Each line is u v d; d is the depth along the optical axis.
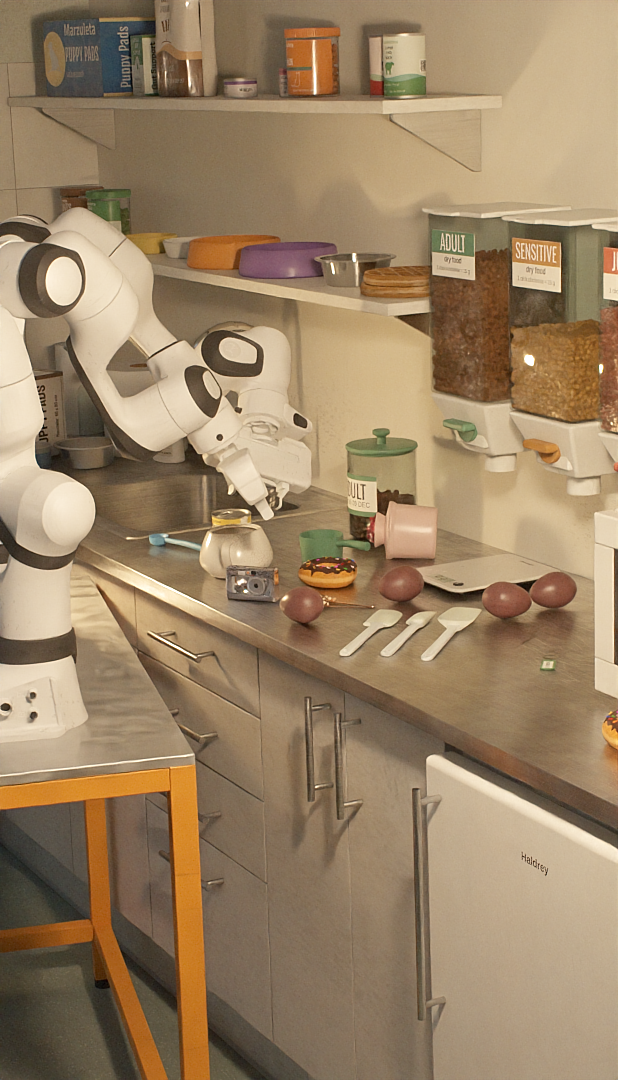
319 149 4.237
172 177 4.871
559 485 3.645
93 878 4.138
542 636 3.262
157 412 3.278
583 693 2.970
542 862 2.696
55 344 5.143
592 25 3.390
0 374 2.968
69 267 2.967
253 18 4.411
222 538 3.657
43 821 4.512
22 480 3.031
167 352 3.345
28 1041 3.986
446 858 2.913
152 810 3.954
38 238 3.540
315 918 3.397
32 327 5.242
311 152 4.268
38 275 2.940
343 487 4.340
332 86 3.940
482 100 3.622
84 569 4.097
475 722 2.858
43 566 3.042
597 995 2.626
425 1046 3.127
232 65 4.525
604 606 2.889
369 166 4.071
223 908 3.721
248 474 3.341
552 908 2.690
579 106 3.449
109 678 3.364
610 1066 2.622
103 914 4.159
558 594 3.386
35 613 3.072
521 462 3.741
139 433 3.288
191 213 4.807
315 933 3.405
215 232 4.710
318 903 3.380
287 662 3.270
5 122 5.115
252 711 3.503
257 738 3.500
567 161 3.498
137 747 3.023
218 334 3.626
